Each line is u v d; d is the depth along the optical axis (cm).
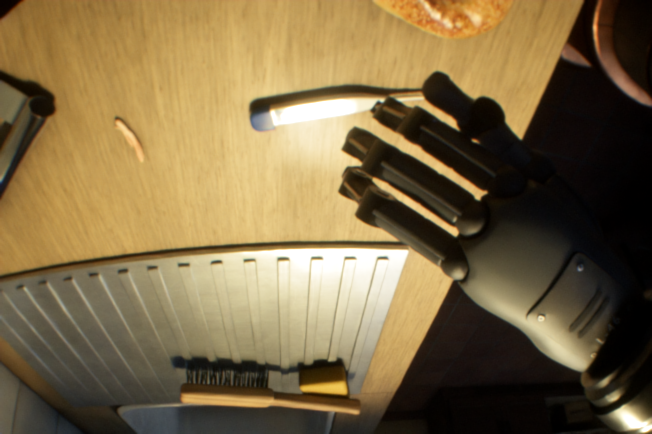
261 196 35.3
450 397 318.1
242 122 27.8
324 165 32.8
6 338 46.8
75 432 79.9
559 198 13.5
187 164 30.6
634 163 126.2
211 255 40.5
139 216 34.9
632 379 14.4
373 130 29.7
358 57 23.4
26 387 60.8
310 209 37.5
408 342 62.6
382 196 15.6
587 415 342.8
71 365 56.2
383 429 352.8
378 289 48.1
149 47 20.1
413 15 18.4
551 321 15.2
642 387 14.3
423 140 13.9
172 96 24.3
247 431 127.2
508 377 313.6
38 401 64.9
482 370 298.1
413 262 45.9
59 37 16.8
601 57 50.6
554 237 13.5
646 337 13.9
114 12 16.7
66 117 23.2
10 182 24.9
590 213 14.1
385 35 21.8
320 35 21.6
